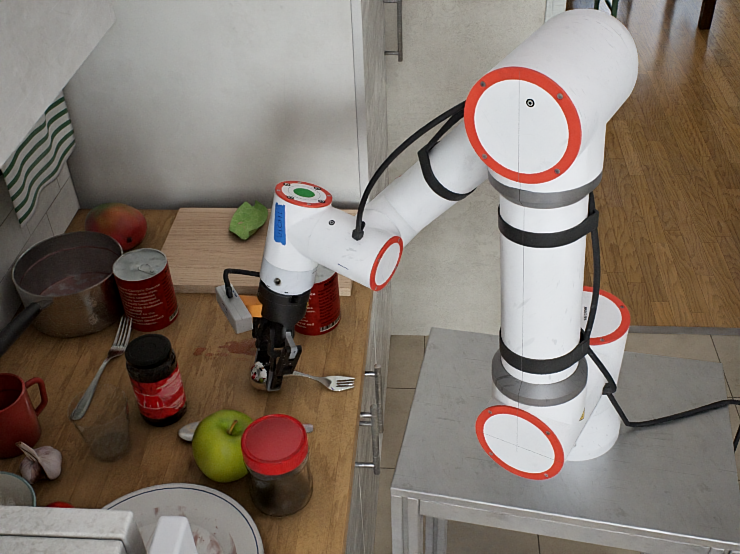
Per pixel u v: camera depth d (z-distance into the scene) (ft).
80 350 4.549
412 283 8.465
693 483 3.812
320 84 5.021
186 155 5.394
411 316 8.742
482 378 4.364
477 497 3.790
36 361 4.493
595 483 3.829
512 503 3.759
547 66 2.461
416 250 8.203
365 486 5.609
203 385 4.315
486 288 8.441
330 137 5.241
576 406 3.291
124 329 4.670
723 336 8.741
